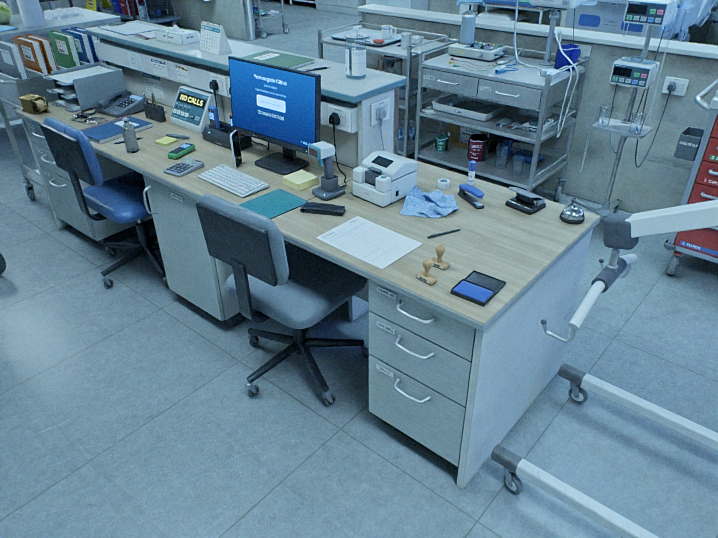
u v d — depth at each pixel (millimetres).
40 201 3908
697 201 2844
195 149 2679
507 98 3268
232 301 2684
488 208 2157
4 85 3386
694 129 2915
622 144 3249
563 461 2099
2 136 4953
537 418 2269
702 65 3115
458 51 3631
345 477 2048
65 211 3395
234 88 2454
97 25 4853
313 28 8755
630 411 2297
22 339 2702
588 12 5713
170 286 2884
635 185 3606
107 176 3230
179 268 2732
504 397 2005
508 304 1672
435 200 2152
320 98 2204
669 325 2745
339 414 2294
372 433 2213
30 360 2580
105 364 2553
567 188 3907
